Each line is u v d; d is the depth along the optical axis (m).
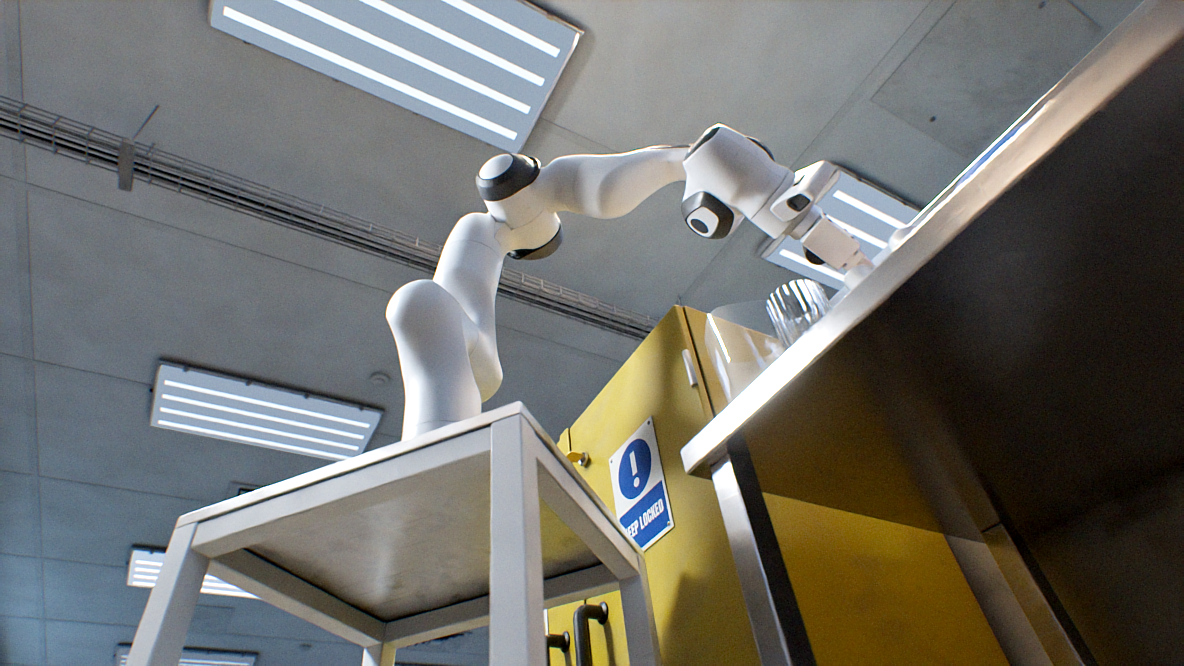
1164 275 0.578
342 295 3.338
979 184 0.513
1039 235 0.529
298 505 0.688
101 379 3.604
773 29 2.572
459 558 0.857
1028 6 2.598
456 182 2.929
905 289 0.560
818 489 0.797
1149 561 0.844
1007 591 0.982
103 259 3.042
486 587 0.929
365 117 2.671
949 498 0.848
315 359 3.653
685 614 0.876
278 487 0.715
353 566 0.845
